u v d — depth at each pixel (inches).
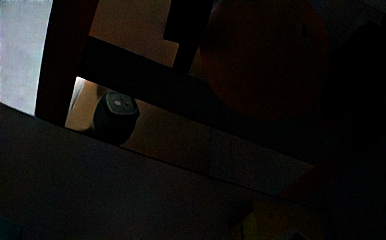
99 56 10.35
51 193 9.12
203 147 30.72
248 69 4.77
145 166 11.53
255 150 23.88
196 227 10.84
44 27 65.58
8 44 57.38
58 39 9.76
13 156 9.21
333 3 20.27
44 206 8.74
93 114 26.97
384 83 4.33
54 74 10.77
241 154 25.80
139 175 11.15
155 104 11.82
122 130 24.52
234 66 4.86
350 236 12.81
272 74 4.77
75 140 10.78
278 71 4.76
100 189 10.06
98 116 24.18
